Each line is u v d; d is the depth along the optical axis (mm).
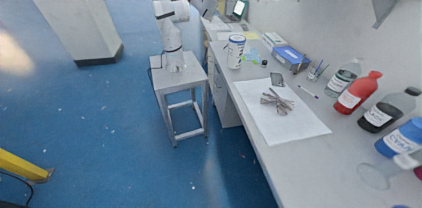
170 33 887
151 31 3708
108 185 1196
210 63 1827
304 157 565
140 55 2791
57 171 1267
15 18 4285
